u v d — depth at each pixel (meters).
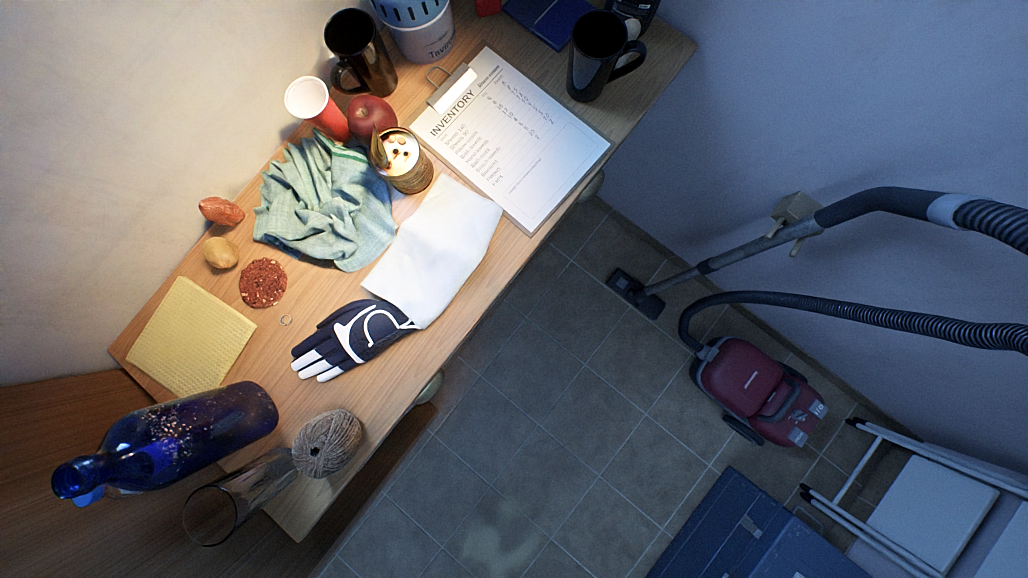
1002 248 0.515
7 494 0.382
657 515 1.309
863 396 1.245
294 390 0.534
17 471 0.403
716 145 0.739
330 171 0.564
